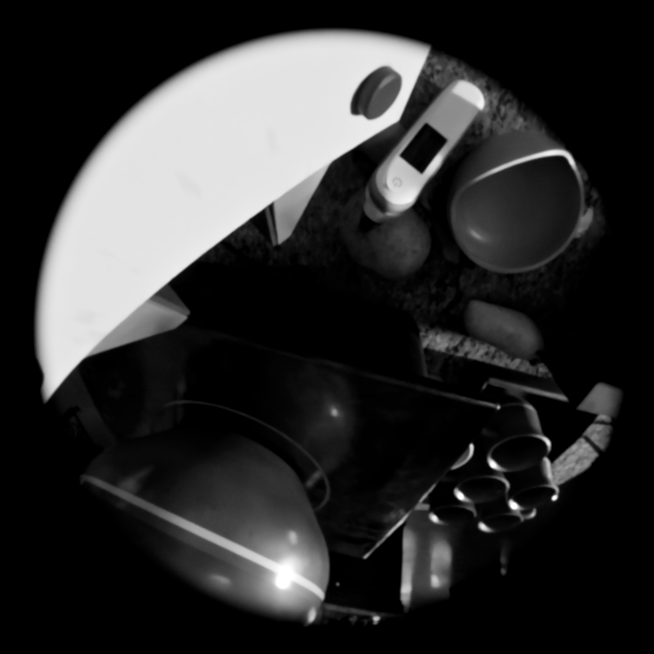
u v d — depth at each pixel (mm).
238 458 173
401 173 177
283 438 205
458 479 344
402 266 238
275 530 141
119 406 238
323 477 225
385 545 2130
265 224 76
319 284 332
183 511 123
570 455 405
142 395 217
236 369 175
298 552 143
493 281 288
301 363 161
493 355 336
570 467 422
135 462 140
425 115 179
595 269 244
